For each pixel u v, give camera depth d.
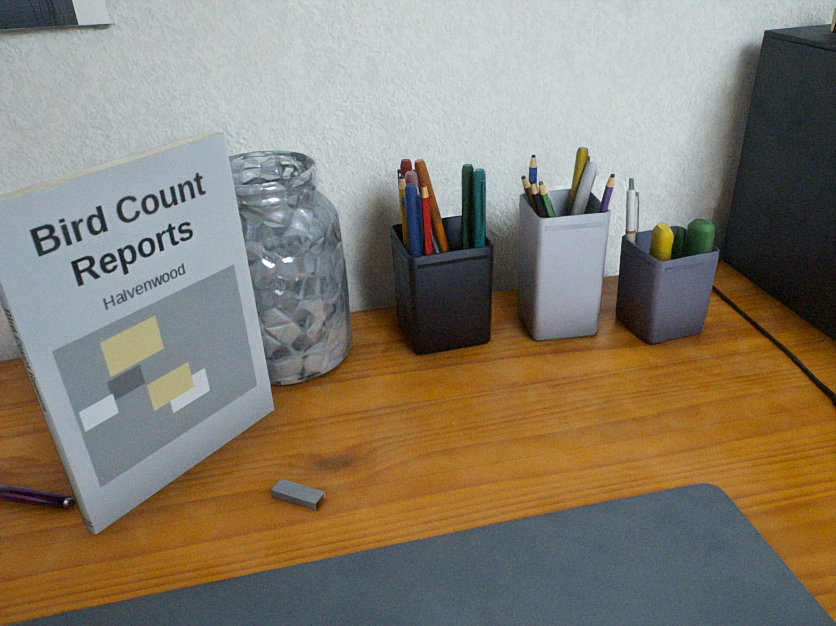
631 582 0.437
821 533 0.469
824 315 0.672
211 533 0.490
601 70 0.712
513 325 0.713
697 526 0.474
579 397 0.606
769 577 0.437
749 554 0.452
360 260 0.757
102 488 0.487
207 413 0.547
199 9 0.612
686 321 0.669
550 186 0.762
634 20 0.695
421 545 0.469
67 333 0.436
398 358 0.670
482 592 0.435
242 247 0.531
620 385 0.618
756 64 0.744
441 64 0.676
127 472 0.501
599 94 0.724
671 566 0.447
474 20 0.663
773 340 0.666
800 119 0.668
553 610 0.422
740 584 0.433
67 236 0.420
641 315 0.670
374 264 0.763
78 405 0.455
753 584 0.433
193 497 0.521
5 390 0.651
